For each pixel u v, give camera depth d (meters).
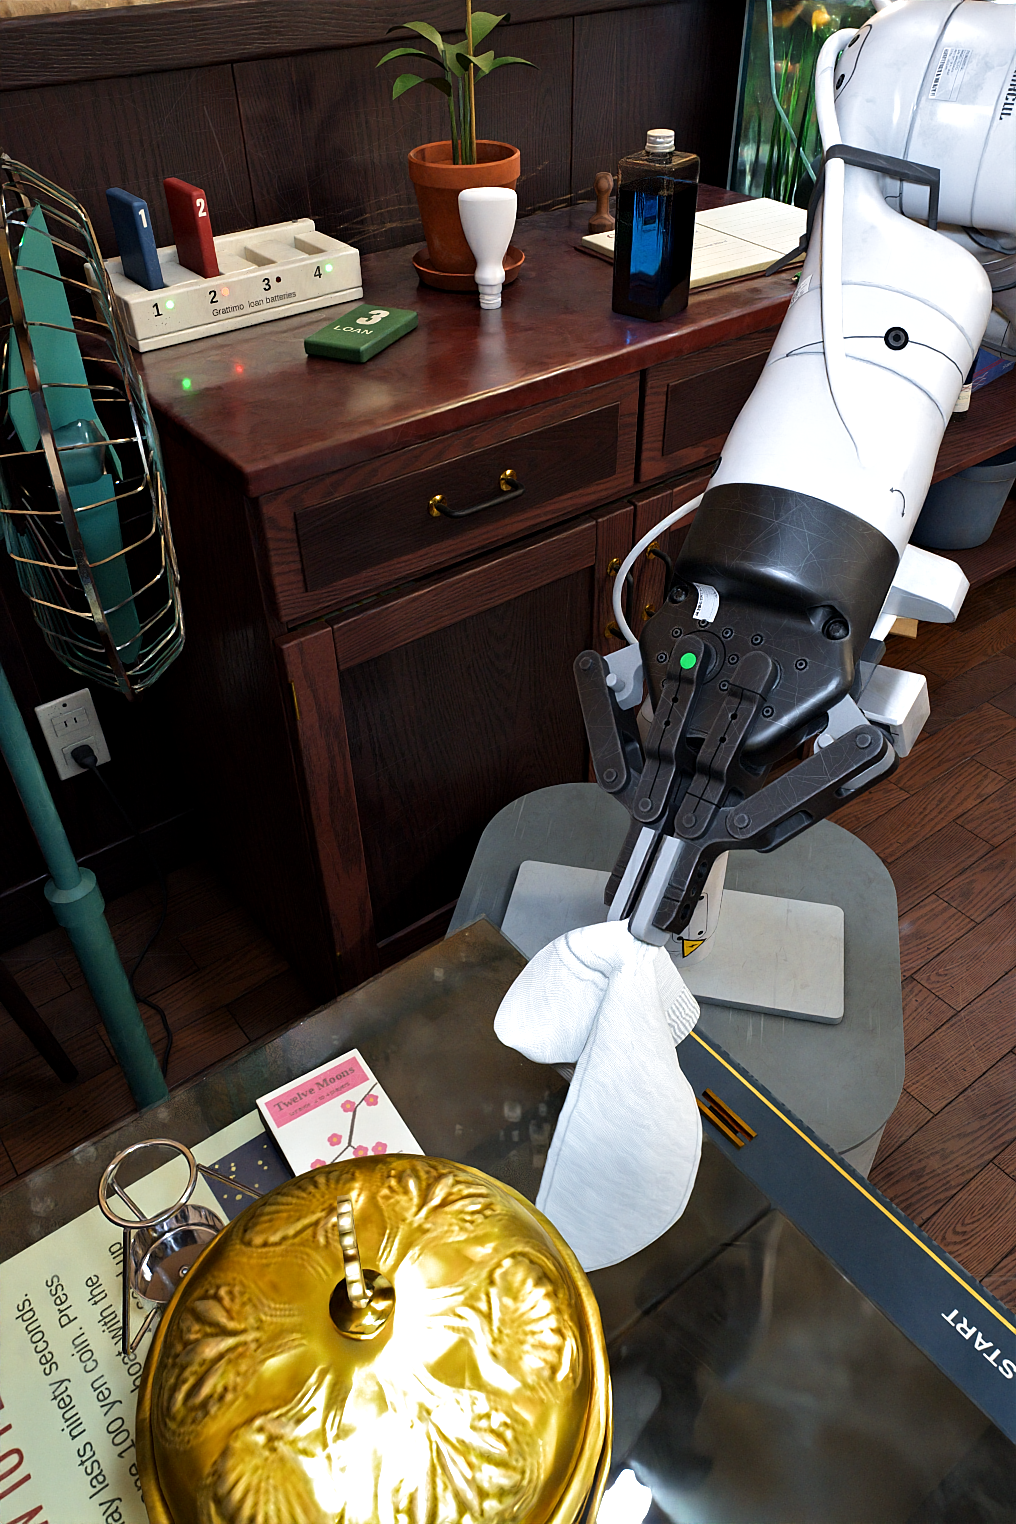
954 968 1.531
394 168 1.352
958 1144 1.332
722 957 1.154
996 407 1.931
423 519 1.083
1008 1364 0.629
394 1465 0.279
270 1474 0.280
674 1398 0.539
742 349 1.241
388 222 1.382
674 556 1.364
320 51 1.234
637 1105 0.437
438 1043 0.695
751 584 0.385
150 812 1.620
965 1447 0.522
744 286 1.246
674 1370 0.549
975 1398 0.616
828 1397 0.539
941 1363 0.630
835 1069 1.062
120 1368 0.554
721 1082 0.768
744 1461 0.519
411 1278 0.310
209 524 1.077
